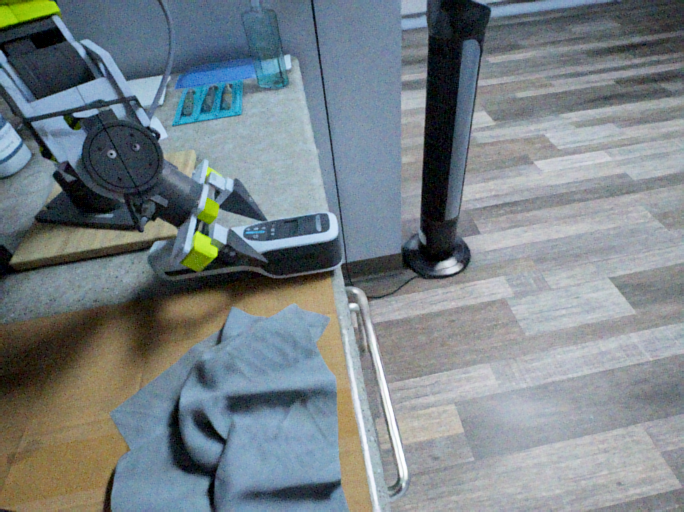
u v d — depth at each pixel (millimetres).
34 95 323
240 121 794
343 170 1298
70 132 324
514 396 1289
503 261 1687
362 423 368
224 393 347
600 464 1133
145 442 350
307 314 449
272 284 485
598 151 2180
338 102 1132
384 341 1467
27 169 733
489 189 2024
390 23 1007
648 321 1437
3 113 823
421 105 2697
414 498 1112
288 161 679
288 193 616
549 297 1543
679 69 2788
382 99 1148
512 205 1927
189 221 398
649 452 1144
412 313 1543
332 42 1016
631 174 2022
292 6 943
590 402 1255
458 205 1482
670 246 1672
